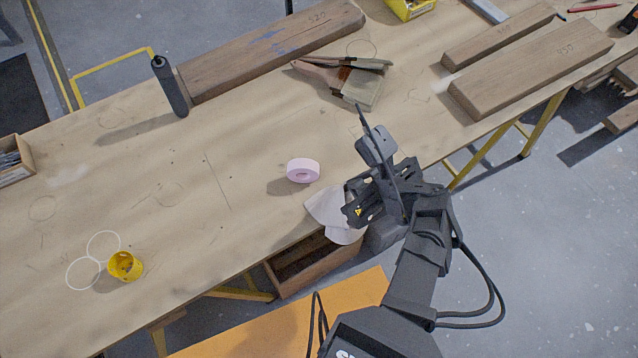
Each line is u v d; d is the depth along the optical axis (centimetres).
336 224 78.5
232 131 96.9
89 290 80.4
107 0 226.9
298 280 141.7
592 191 173.2
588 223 166.8
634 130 187.0
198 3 225.2
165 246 84.4
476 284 155.9
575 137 185.4
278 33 105.8
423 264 43.1
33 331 76.9
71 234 85.6
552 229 165.7
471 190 173.7
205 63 101.4
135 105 100.5
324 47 108.7
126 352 145.6
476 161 150.6
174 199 89.1
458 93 98.4
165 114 99.2
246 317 150.9
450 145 95.0
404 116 98.6
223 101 100.9
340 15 108.7
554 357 144.2
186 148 94.9
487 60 106.5
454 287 155.5
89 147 95.1
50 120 190.7
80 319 77.9
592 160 180.0
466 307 152.1
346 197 75.2
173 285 80.8
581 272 157.7
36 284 80.9
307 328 73.2
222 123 97.9
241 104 100.4
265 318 74.0
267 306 152.6
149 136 96.4
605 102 194.2
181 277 81.5
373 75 100.4
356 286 76.5
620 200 171.3
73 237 85.3
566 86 102.7
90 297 79.7
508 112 99.1
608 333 147.7
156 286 80.7
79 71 203.9
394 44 109.1
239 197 89.3
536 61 101.4
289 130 97.0
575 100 194.7
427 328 37.0
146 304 79.1
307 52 106.9
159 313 78.4
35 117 191.2
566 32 105.8
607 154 181.3
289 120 98.2
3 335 76.6
